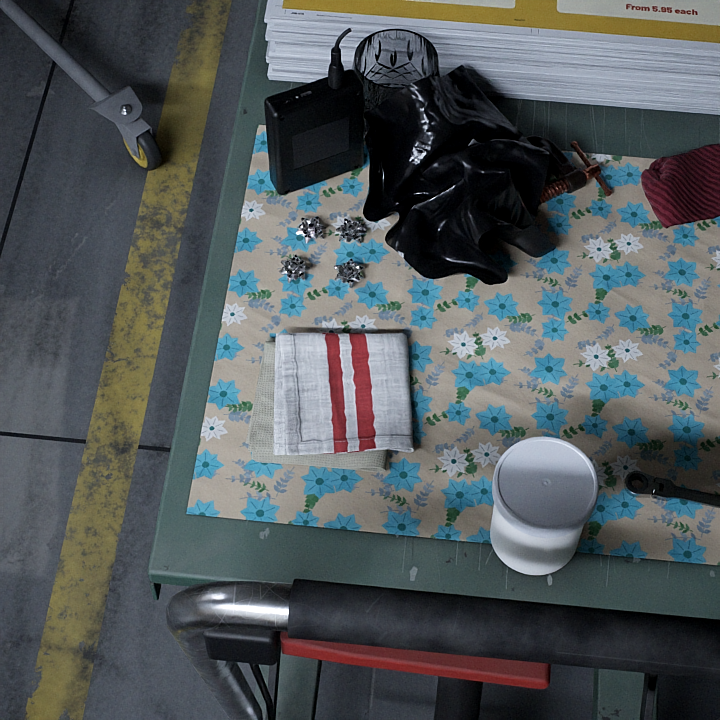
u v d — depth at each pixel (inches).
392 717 71.60
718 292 49.12
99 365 81.76
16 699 71.87
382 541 44.41
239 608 32.84
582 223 50.54
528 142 50.93
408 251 49.12
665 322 48.49
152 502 77.46
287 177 50.21
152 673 72.64
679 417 46.64
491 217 46.95
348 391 46.63
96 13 95.54
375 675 72.69
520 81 52.70
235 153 52.06
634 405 46.86
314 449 45.56
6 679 72.39
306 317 48.47
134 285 84.48
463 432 46.30
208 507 44.89
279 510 44.86
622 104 53.20
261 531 44.54
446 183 50.02
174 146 89.77
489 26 50.90
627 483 45.12
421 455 45.87
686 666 32.22
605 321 48.49
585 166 51.83
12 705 71.71
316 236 49.74
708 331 48.32
